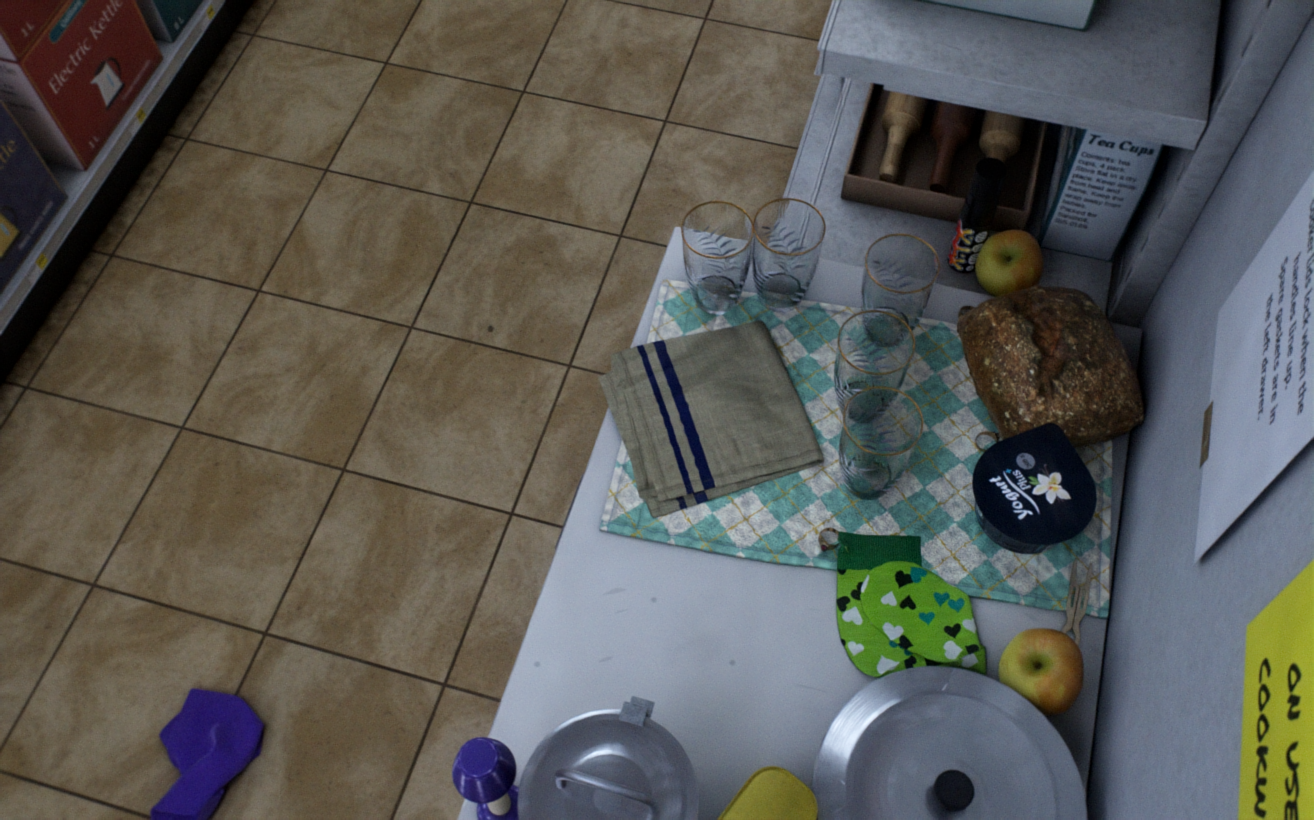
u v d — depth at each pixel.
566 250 2.393
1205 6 1.123
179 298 2.348
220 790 1.878
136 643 2.008
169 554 2.085
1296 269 0.811
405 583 2.052
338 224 2.432
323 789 1.887
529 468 2.156
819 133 2.362
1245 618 0.761
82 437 2.200
